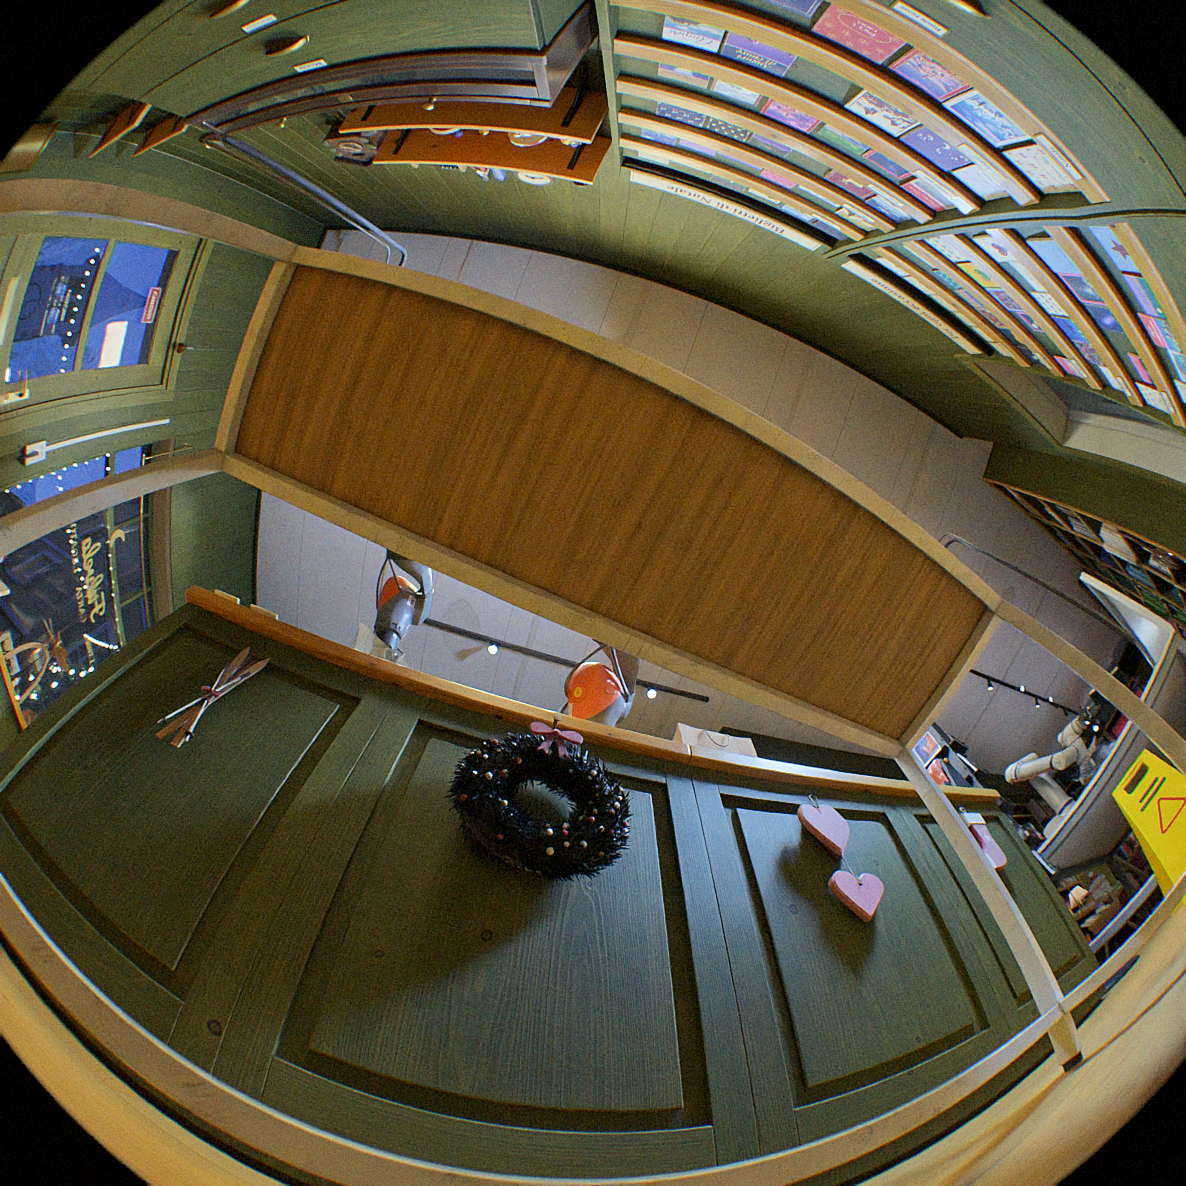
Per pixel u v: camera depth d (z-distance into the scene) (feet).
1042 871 2.367
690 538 2.112
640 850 2.191
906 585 2.197
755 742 12.361
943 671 2.407
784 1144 0.689
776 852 2.387
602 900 1.839
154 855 1.041
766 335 9.017
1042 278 1.796
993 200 1.443
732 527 2.093
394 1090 0.754
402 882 1.590
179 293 4.573
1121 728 11.146
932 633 2.307
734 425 1.839
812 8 0.533
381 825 1.837
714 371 9.370
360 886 1.504
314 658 2.644
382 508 2.045
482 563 2.138
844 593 2.213
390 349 1.773
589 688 3.622
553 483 2.020
